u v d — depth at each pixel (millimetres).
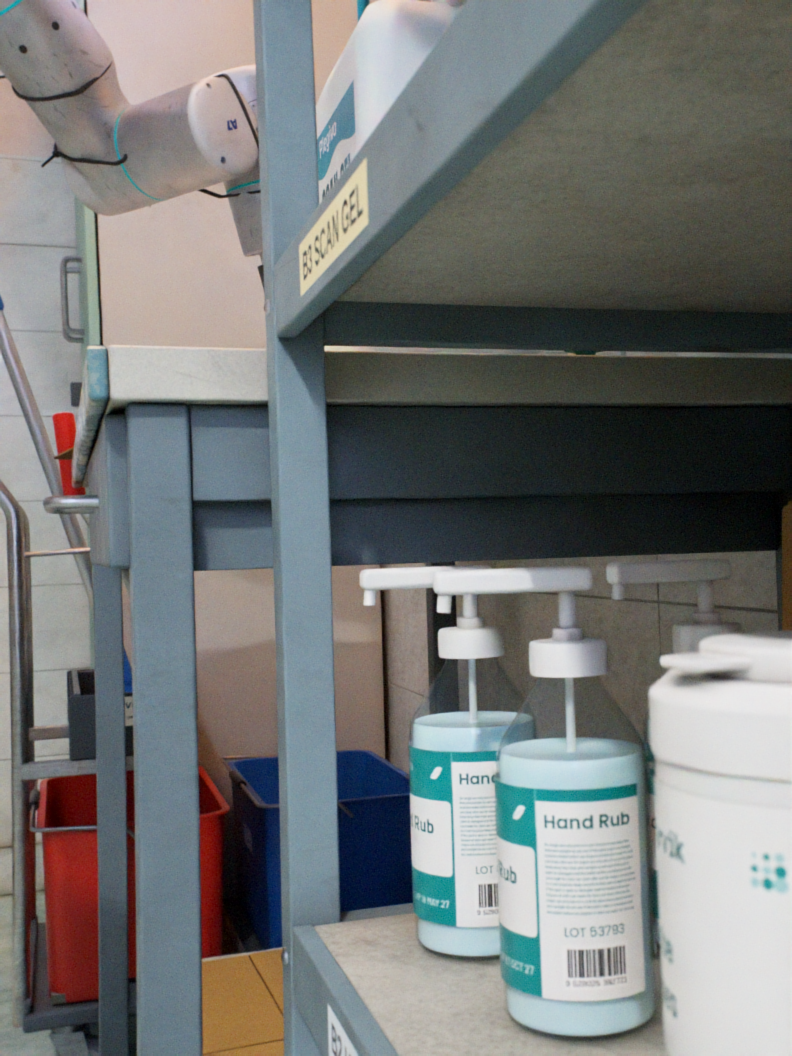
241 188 1399
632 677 1329
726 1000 354
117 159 1353
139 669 754
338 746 2300
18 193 2841
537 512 862
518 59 342
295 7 737
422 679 2111
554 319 788
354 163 528
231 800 2240
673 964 376
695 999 365
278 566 738
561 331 789
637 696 1319
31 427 1907
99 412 798
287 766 729
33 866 2080
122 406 777
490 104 364
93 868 1730
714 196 541
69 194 2873
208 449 774
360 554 823
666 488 870
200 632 2228
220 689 2237
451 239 599
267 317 749
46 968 1882
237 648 2247
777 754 342
